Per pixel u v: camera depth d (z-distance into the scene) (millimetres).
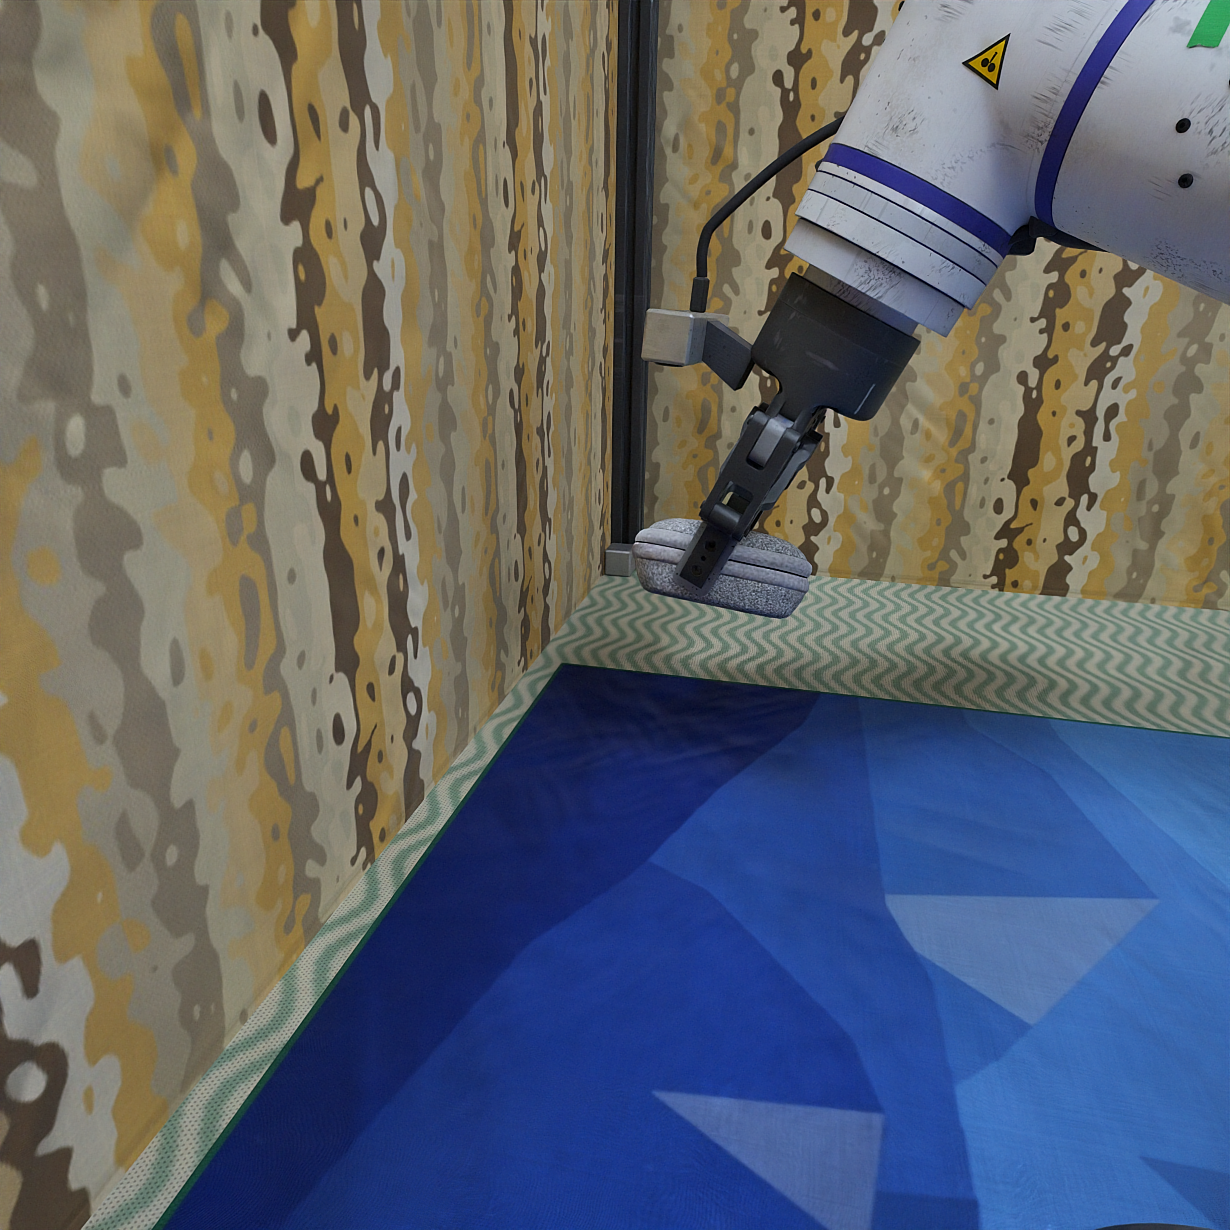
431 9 402
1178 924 398
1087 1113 305
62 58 217
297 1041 327
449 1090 308
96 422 238
